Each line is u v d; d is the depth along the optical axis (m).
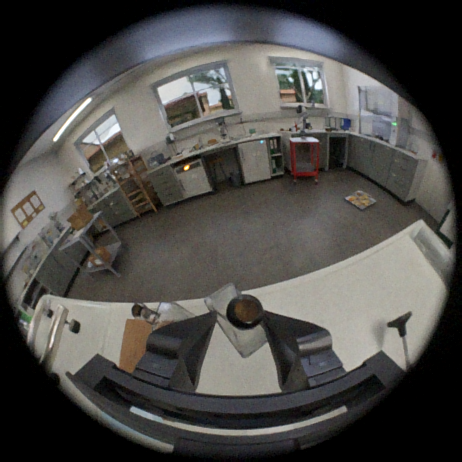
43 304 0.271
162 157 2.296
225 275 1.365
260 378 0.157
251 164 2.402
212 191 2.760
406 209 1.133
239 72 1.653
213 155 2.820
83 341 0.226
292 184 2.359
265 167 2.453
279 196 2.157
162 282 1.469
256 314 0.075
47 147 1.201
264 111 2.252
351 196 1.697
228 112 2.284
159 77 1.526
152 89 1.689
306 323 0.067
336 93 1.723
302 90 1.875
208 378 0.171
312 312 0.219
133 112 1.915
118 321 0.285
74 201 2.609
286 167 2.780
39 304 0.246
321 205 1.754
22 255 0.870
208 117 2.324
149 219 2.754
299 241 1.427
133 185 2.909
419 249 0.172
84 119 1.580
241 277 1.305
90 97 1.046
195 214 2.366
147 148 2.497
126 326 0.268
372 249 0.254
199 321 0.087
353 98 1.542
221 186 2.973
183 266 1.579
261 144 2.158
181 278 1.457
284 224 1.674
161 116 2.126
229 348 0.211
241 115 2.309
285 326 0.069
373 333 0.134
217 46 1.159
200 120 2.349
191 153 2.259
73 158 2.090
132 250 2.090
